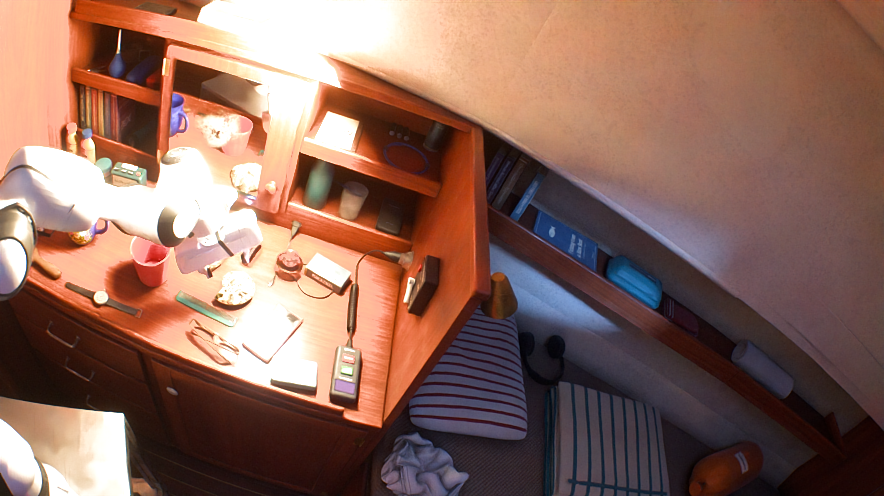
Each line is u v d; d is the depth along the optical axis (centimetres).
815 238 78.3
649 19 71.5
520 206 126.2
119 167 101.5
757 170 78.0
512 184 123.9
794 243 82.0
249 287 102.9
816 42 56.5
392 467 103.6
